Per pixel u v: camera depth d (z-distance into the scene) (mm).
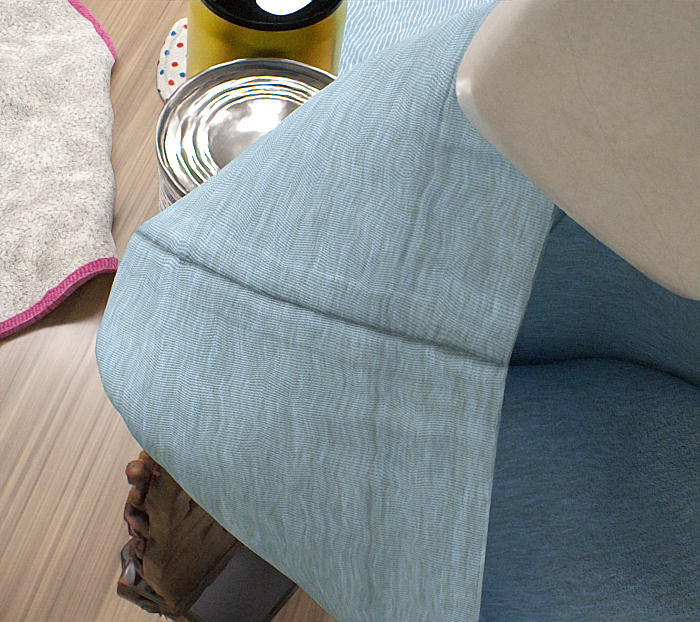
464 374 253
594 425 335
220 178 297
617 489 335
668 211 113
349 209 258
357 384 265
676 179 110
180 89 399
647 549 330
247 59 410
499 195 238
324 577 287
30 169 520
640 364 368
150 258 300
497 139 118
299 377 270
